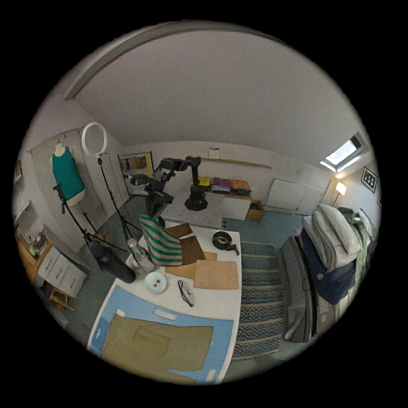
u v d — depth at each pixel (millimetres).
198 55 317
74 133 691
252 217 1750
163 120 1210
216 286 392
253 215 1722
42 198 403
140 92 713
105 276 858
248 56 229
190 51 272
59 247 457
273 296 723
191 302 317
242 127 1146
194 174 760
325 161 1041
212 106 926
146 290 361
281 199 1751
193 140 1609
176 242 583
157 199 353
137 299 310
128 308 262
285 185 1575
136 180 276
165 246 510
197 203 893
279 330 332
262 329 427
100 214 1481
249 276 995
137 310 266
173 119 1190
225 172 1825
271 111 753
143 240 601
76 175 718
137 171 2178
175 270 460
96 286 700
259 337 352
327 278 297
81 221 1081
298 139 936
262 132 1117
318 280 400
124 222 1011
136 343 119
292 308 461
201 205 927
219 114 1026
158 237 412
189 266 481
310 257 636
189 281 419
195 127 1314
